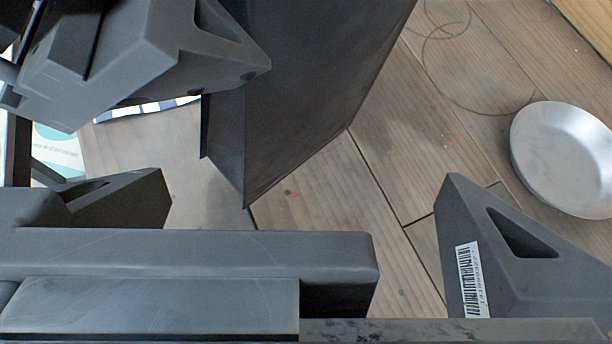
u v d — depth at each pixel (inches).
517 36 19.25
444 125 16.12
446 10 19.45
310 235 2.02
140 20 2.59
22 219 2.05
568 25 20.17
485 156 15.69
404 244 13.53
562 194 14.77
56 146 48.91
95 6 3.05
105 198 2.88
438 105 16.57
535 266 3.06
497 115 16.74
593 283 2.94
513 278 2.95
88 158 13.49
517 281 2.93
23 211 2.09
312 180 14.20
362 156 15.06
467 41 18.61
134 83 2.85
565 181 15.06
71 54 2.70
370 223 13.72
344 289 2.00
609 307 2.91
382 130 15.61
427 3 19.51
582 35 19.84
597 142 15.63
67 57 2.66
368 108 16.02
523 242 3.49
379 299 12.56
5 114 15.78
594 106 17.74
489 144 15.97
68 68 2.64
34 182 49.56
